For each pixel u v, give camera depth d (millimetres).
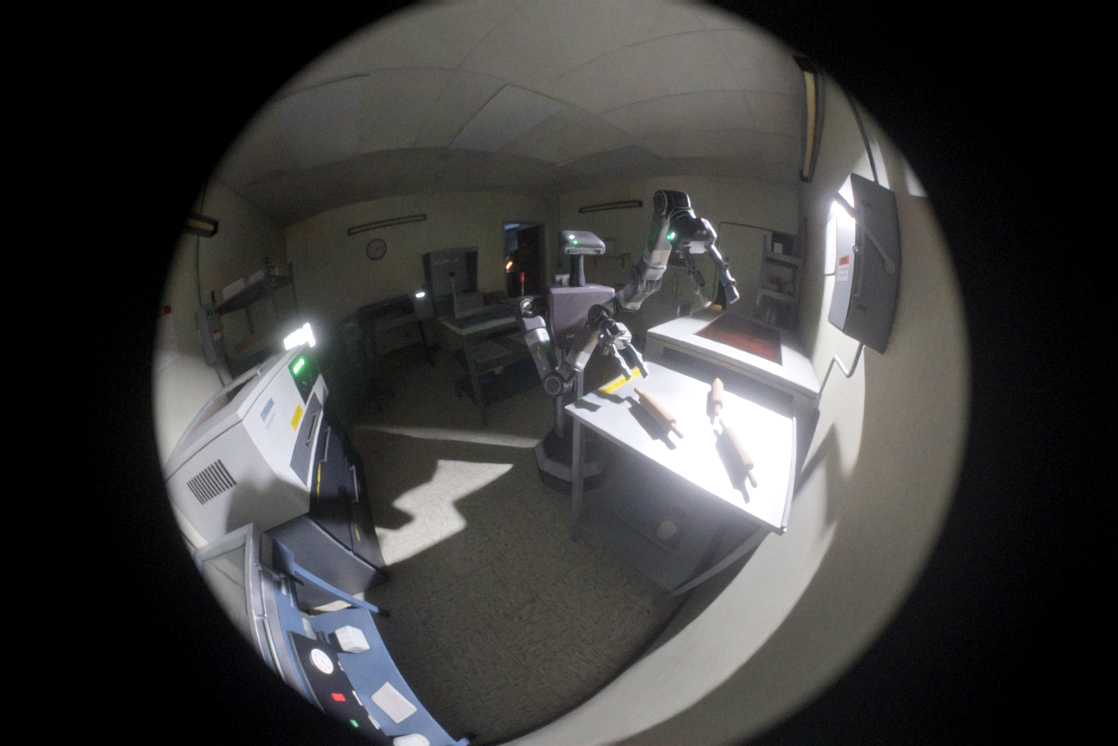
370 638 332
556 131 1396
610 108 966
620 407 663
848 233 161
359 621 383
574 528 1029
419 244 2891
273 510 297
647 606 752
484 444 1835
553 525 1227
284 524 327
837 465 260
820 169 330
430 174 1929
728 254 2278
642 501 1043
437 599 750
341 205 1678
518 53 342
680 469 452
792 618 106
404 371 3083
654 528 902
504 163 2085
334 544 501
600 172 2460
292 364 653
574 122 1228
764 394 687
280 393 498
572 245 798
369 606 496
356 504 908
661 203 416
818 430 446
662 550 800
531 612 762
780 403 637
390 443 1769
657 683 216
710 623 338
